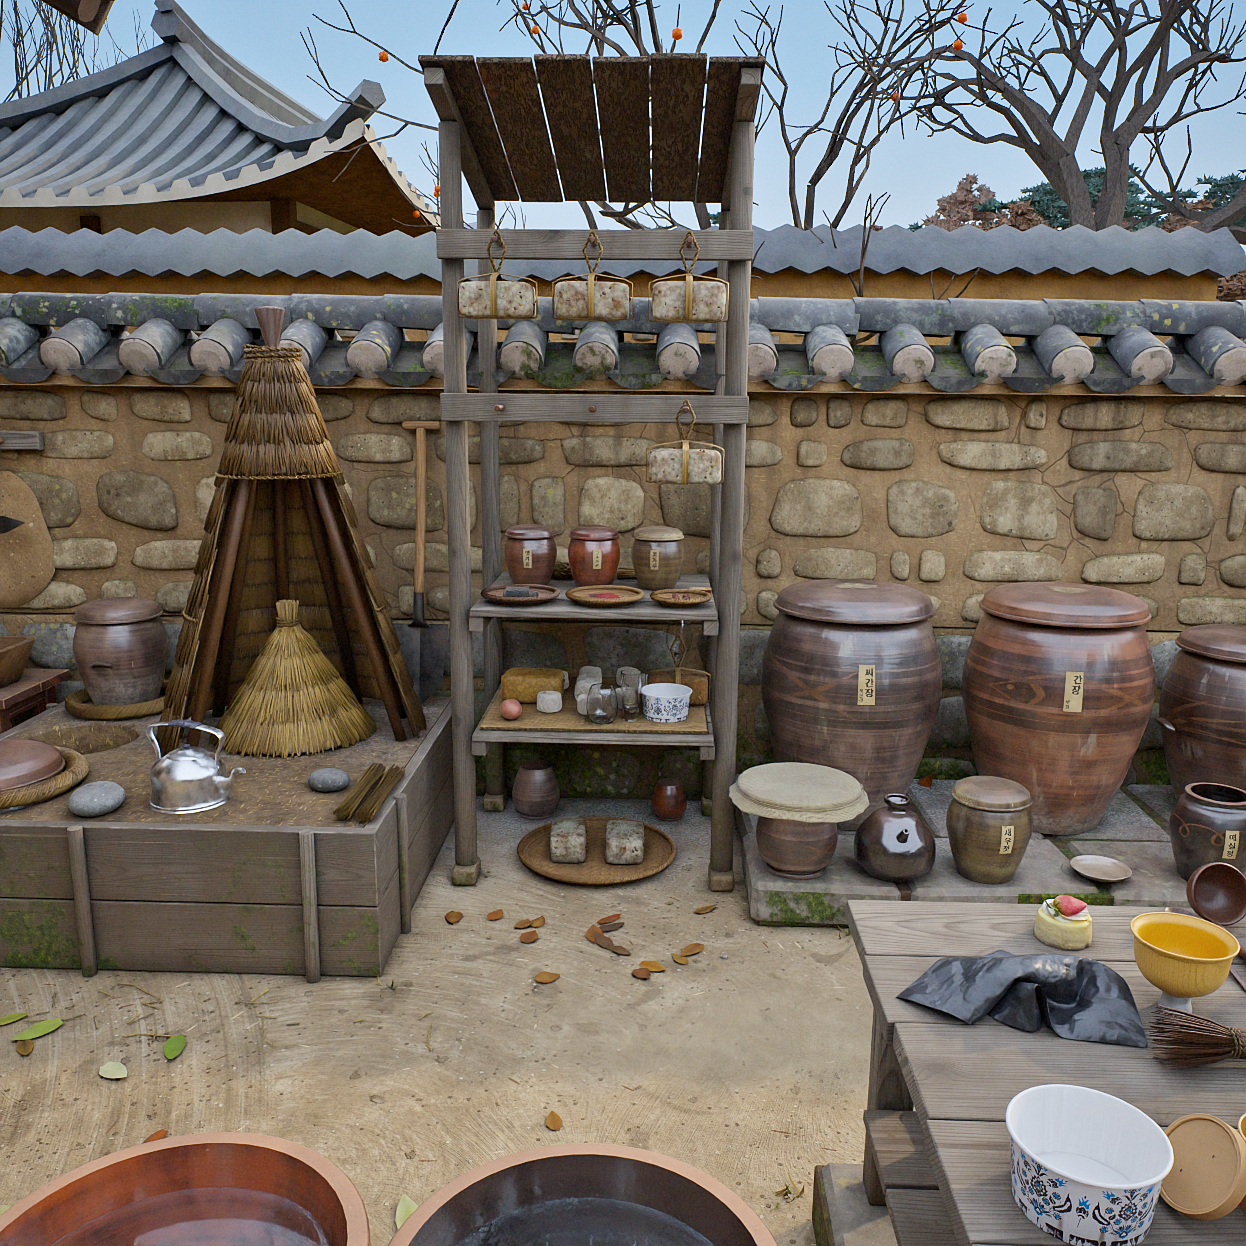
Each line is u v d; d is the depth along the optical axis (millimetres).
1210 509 3488
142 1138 2038
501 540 3598
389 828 2672
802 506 3521
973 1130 1172
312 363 3397
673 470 2704
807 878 2872
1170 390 3347
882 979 1473
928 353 3304
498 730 3030
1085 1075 1268
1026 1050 1316
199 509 3601
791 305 3471
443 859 3263
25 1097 2153
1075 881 2879
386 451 3533
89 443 3563
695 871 3197
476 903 2985
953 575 3571
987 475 3500
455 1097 2165
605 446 3504
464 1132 2063
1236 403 3419
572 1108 2135
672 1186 1235
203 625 3127
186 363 3507
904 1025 1365
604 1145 1276
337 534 3092
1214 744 3132
